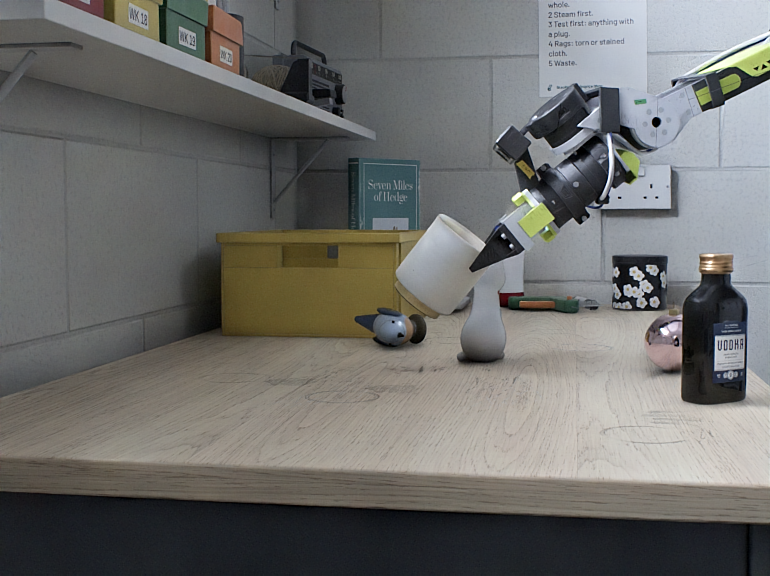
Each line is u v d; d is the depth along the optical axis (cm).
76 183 128.5
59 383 116.4
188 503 83.1
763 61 123.1
